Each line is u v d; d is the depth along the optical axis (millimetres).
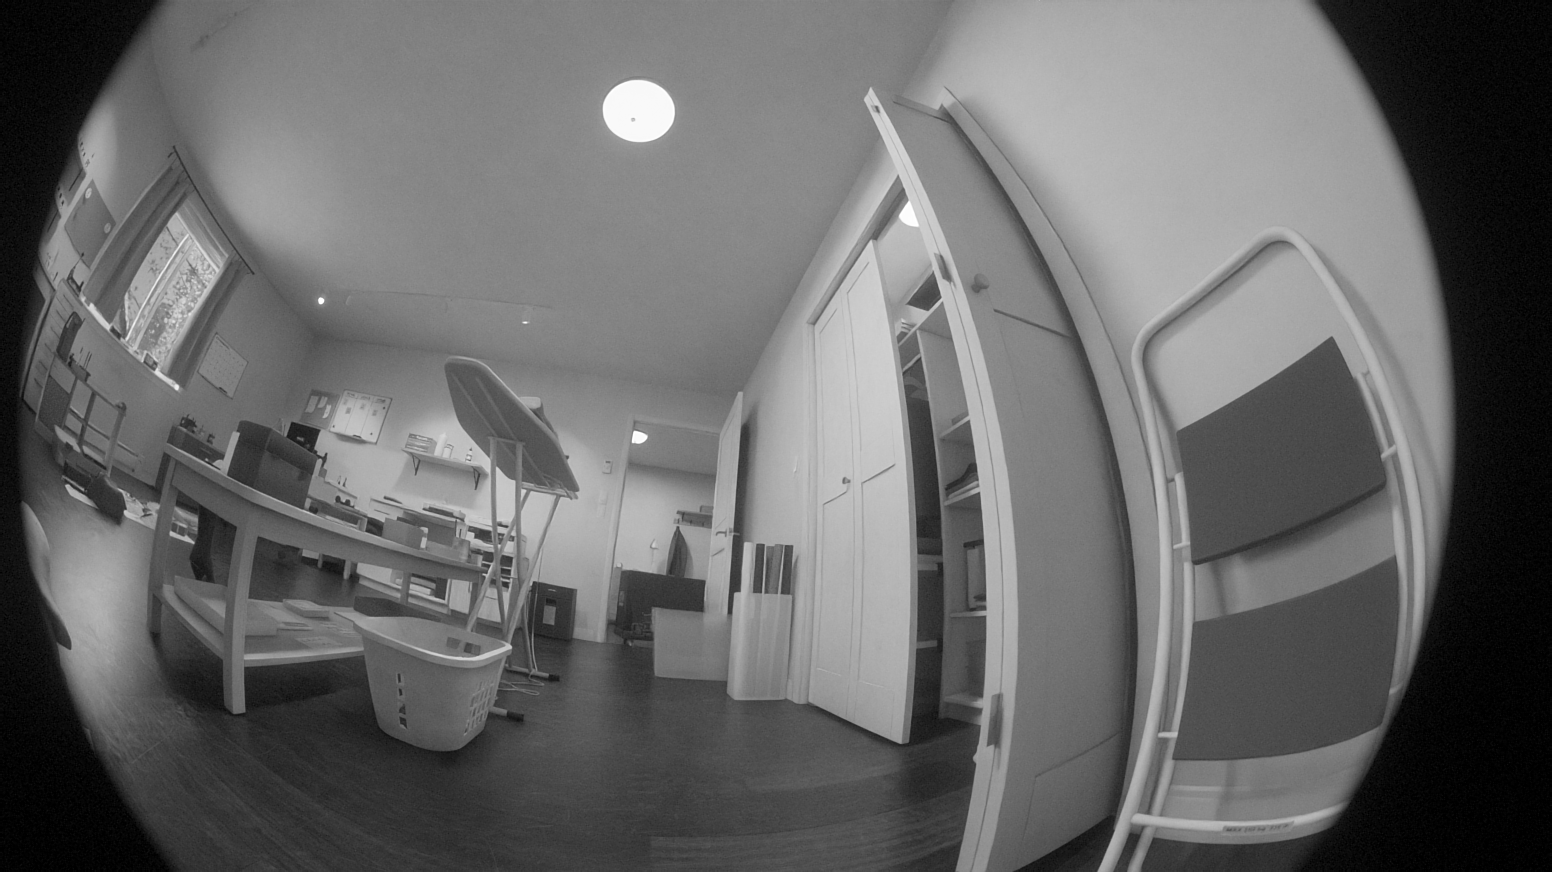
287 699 375
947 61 1005
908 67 1233
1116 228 501
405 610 1297
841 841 448
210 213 1104
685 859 393
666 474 6413
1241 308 263
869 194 1692
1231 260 260
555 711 1057
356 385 3217
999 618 439
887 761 815
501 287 2761
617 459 3693
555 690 1312
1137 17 254
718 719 1268
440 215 2045
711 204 2116
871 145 1660
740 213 2166
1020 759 324
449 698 584
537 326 3232
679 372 3825
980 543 1338
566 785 581
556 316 3107
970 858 283
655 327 3216
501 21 1009
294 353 2886
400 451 3145
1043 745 337
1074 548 462
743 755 909
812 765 833
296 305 2654
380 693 520
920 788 619
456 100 1338
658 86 1423
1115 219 500
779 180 1935
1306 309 144
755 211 2145
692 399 4105
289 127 1029
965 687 1203
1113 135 452
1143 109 356
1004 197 840
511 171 1830
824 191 1969
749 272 2609
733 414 3338
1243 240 236
